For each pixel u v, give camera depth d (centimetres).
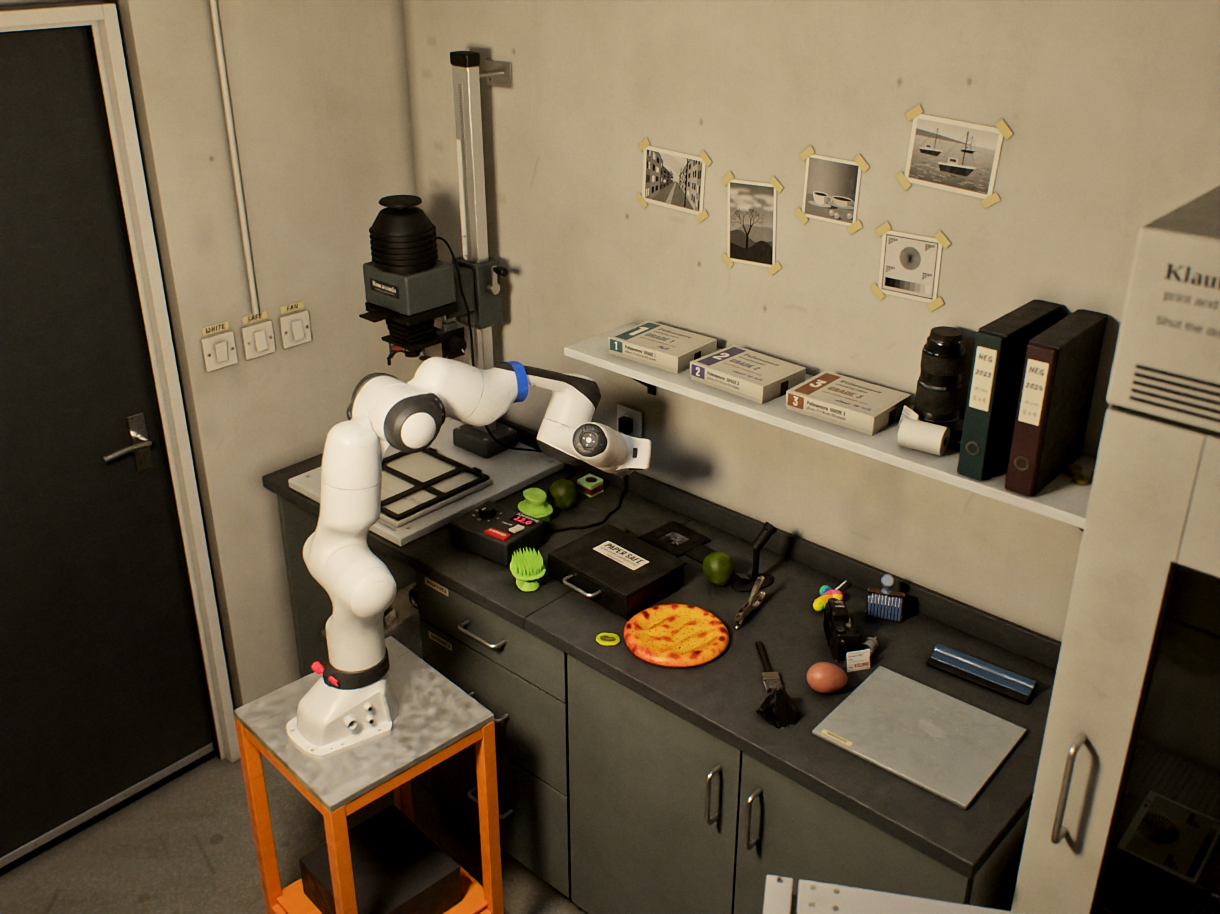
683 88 250.5
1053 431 198.2
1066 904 185.4
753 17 233.5
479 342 304.5
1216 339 143.7
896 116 219.4
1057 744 177.3
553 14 268.9
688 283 266.5
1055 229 205.8
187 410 293.5
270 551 320.0
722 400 238.5
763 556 270.9
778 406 235.3
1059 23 194.6
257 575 319.0
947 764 205.5
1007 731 213.6
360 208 310.5
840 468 253.7
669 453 287.9
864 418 222.1
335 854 218.6
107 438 281.9
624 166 268.6
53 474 274.3
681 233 263.3
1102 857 178.0
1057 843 178.4
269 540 318.6
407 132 315.1
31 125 249.0
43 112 250.0
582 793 257.1
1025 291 213.0
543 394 313.5
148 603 303.3
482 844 251.2
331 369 318.0
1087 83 194.6
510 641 257.8
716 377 242.7
